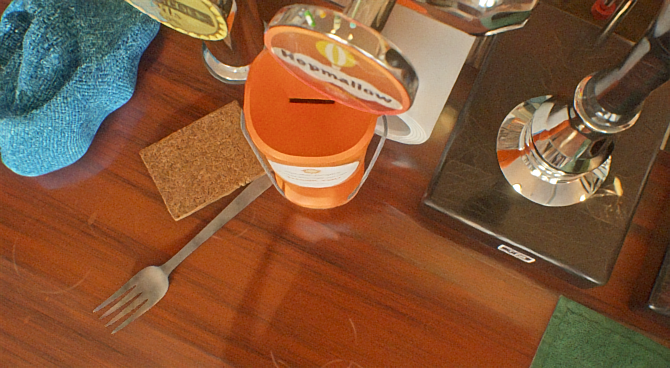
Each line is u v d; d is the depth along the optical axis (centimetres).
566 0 187.7
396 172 67.3
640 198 61.5
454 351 63.9
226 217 66.2
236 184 66.1
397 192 66.9
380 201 66.8
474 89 63.4
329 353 63.9
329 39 33.0
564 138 53.1
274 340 64.2
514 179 60.8
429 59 59.5
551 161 55.5
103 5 66.7
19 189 67.2
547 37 64.2
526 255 61.7
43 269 65.6
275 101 48.7
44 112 60.5
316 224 66.3
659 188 66.9
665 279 59.7
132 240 66.1
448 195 61.2
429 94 59.8
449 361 63.7
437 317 64.5
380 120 66.4
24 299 65.1
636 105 45.4
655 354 63.3
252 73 48.7
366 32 32.9
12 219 66.6
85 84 62.3
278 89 48.9
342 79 37.3
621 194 61.2
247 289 65.1
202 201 65.8
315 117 48.5
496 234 60.7
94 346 64.2
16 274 65.5
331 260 65.6
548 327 63.9
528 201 61.1
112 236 66.2
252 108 48.2
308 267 65.5
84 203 66.9
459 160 61.8
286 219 66.5
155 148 67.1
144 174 67.4
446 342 64.1
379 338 64.2
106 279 65.4
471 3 35.4
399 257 65.7
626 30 185.9
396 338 64.2
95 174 67.4
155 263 65.7
